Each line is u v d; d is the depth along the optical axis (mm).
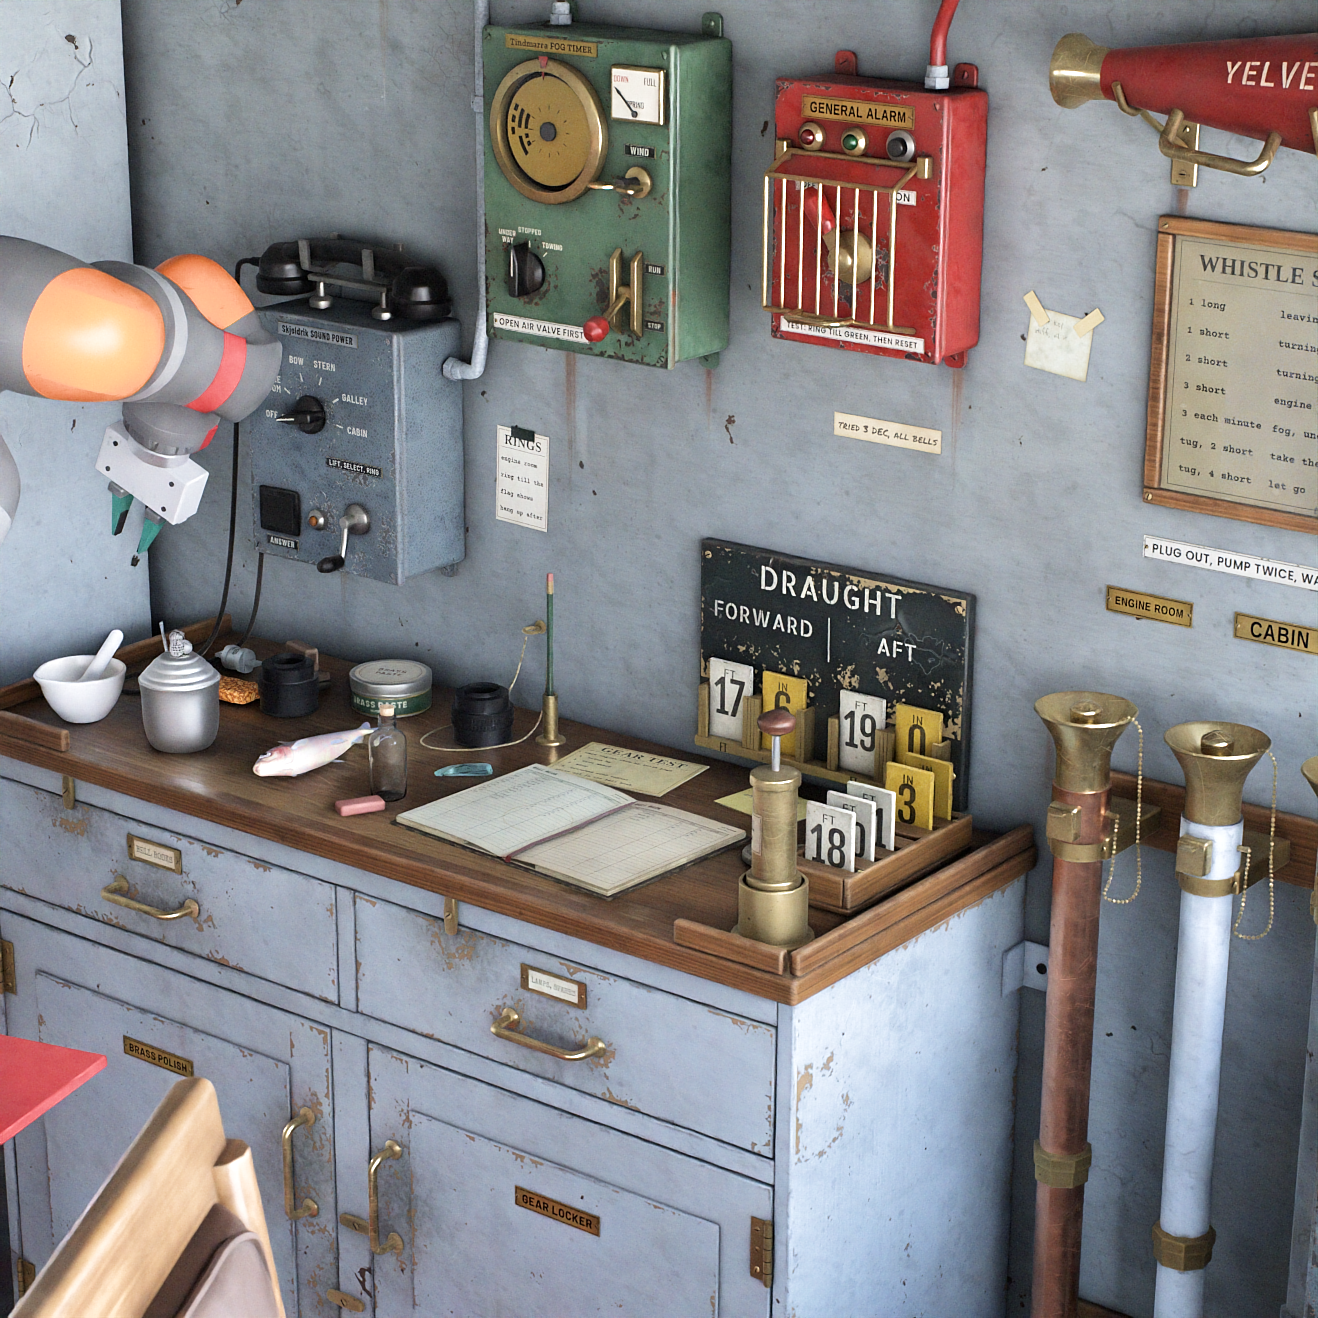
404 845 3166
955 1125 3185
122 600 3847
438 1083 3209
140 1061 3495
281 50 3548
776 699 3313
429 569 3523
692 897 3042
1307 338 2850
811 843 3033
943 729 3201
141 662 3716
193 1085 1449
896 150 2957
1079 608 3082
